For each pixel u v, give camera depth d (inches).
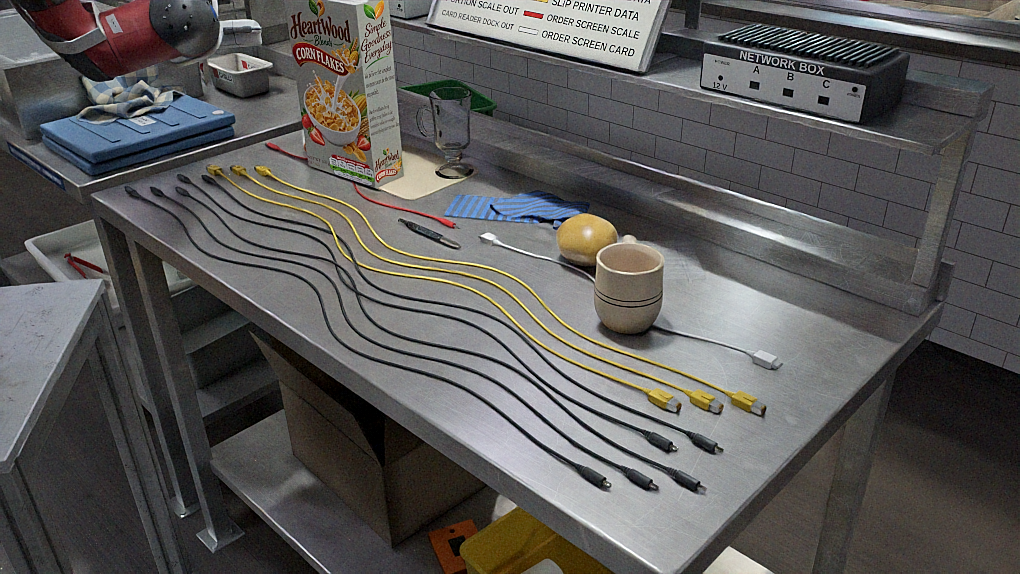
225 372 81.54
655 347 41.42
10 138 68.92
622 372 39.67
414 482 61.49
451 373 39.82
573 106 120.77
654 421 36.53
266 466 70.51
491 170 61.38
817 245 47.09
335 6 53.45
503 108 131.16
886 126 37.55
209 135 66.86
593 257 46.77
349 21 53.21
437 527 64.31
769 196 103.68
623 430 36.05
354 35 53.46
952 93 38.52
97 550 74.55
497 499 66.77
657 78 44.44
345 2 52.88
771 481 33.45
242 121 71.66
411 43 140.92
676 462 34.27
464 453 35.76
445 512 65.44
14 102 66.85
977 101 37.91
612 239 47.20
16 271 100.73
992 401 90.65
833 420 36.94
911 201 91.48
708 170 108.57
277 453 71.89
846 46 39.66
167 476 82.60
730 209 51.34
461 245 51.18
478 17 52.76
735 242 49.64
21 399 38.35
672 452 34.80
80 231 105.06
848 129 37.71
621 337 42.23
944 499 78.26
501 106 131.31
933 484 79.97
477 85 133.37
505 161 61.22
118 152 61.90
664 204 52.32
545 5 49.46
